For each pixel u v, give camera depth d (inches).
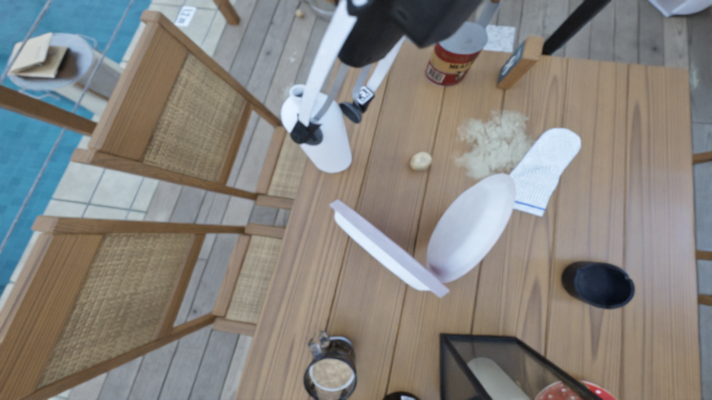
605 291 16.44
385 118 19.98
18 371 13.70
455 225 12.97
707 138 49.35
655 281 16.86
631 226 17.67
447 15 4.45
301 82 54.53
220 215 48.63
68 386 16.12
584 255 17.34
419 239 17.87
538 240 17.63
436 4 4.34
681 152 18.73
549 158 18.75
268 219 48.21
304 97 7.67
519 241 17.65
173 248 21.78
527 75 20.47
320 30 57.34
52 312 14.60
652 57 53.55
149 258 19.88
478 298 16.92
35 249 13.70
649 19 55.62
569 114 19.63
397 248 9.08
